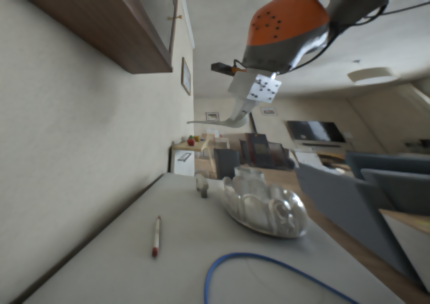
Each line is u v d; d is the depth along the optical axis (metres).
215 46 2.295
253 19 0.310
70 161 0.198
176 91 0.895
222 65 0.353
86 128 0.228
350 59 2.425
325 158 3.657
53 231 0.170
